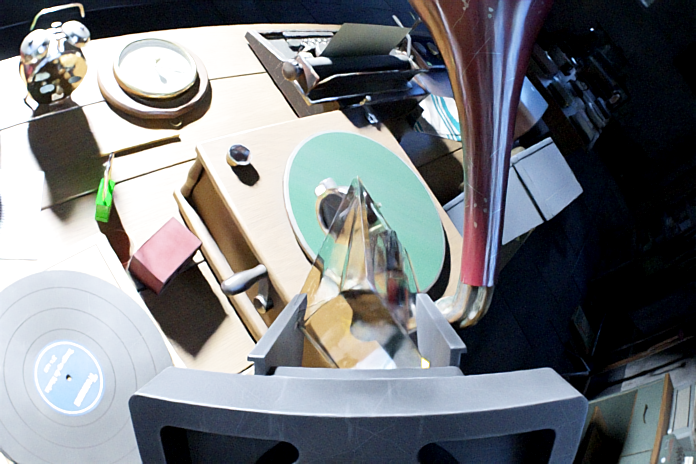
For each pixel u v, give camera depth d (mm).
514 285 2229
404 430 70
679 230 2485
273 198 464
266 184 468
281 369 103
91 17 1509
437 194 867
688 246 2677
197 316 482
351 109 623
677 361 1667
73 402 330
